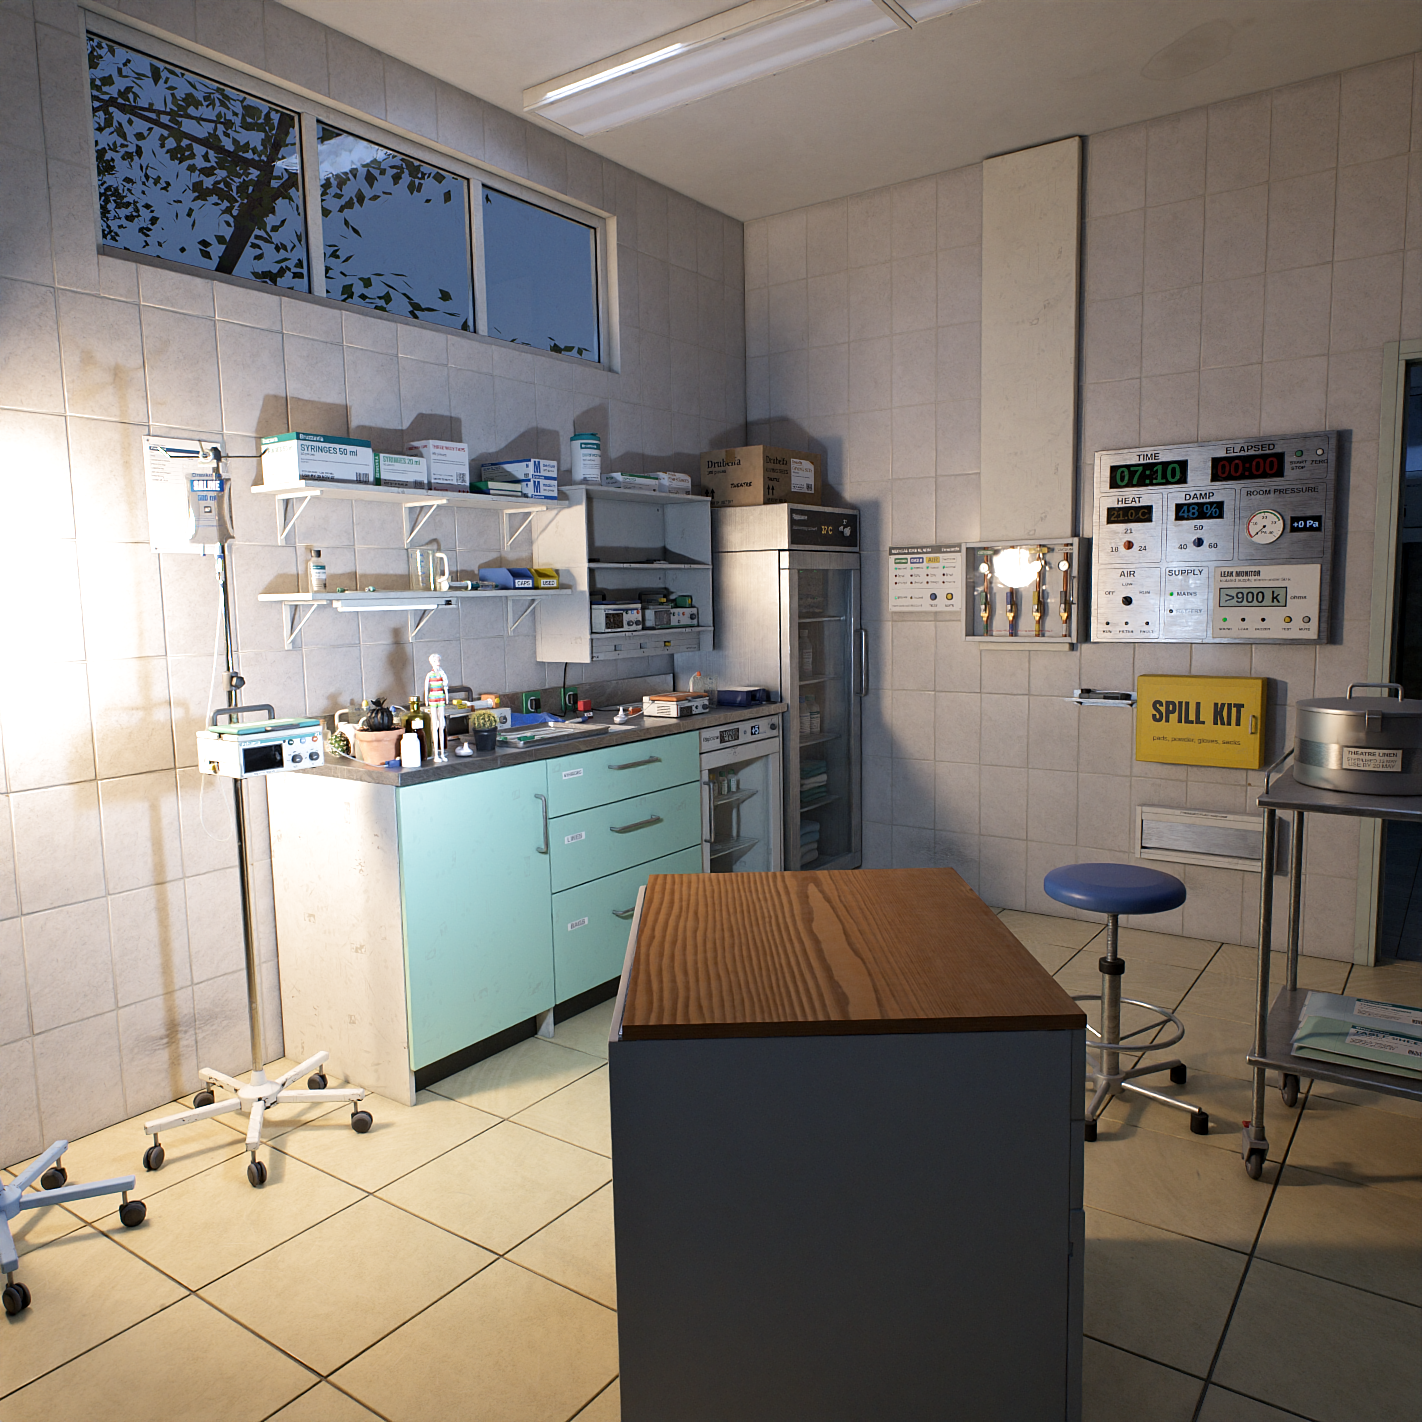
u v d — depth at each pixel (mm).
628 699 4388
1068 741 4329
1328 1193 2398
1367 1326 1970
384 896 2858
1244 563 3843
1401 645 6428
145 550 2815
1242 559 3845
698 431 4739
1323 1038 2391
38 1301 2114
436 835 2885
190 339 2884
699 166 4272
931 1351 1480
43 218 2580
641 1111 1437
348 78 3233
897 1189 1453
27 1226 2370
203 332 2912
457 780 2935
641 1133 1441
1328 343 3679
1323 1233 2252
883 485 4675
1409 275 3530
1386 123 3523
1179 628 3990
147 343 2793
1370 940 3781
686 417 4664
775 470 4423
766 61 3298
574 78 3466
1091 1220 2314
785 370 4893
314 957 3072
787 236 4817
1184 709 3963
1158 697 4010
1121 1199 2391
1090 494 4181
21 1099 2638
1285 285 3734
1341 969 3771
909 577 4601
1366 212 3579
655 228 4431
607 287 4289
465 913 2983
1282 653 3857
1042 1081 1437
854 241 4635
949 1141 1446
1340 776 2380
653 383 4470
